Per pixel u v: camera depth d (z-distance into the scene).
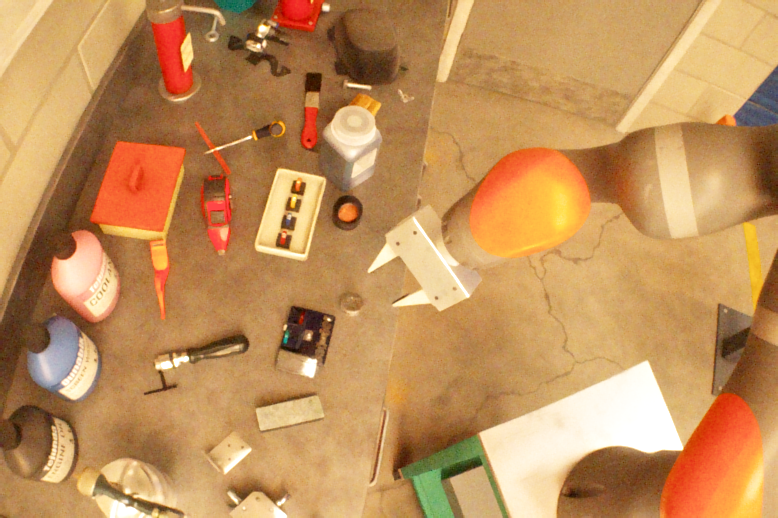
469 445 1.002
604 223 2.214
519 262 2.085
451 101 2.362
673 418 1.902
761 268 2.254
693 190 0.561
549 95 2.359
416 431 1.782
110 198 0.927
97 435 0.819
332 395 0.905
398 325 1.924
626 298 2.085
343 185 1.039
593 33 2.002
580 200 0.657
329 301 0.971
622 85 2.205
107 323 0.899
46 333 0.688
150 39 1.122
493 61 2.252
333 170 1.031
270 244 0.995
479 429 1.809
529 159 0.673
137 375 0.871
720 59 1.926
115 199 0.927
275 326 0.940
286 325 0.922
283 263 0.988
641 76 2.132
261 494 0.784
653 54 2.012
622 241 2.191
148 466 0.708
